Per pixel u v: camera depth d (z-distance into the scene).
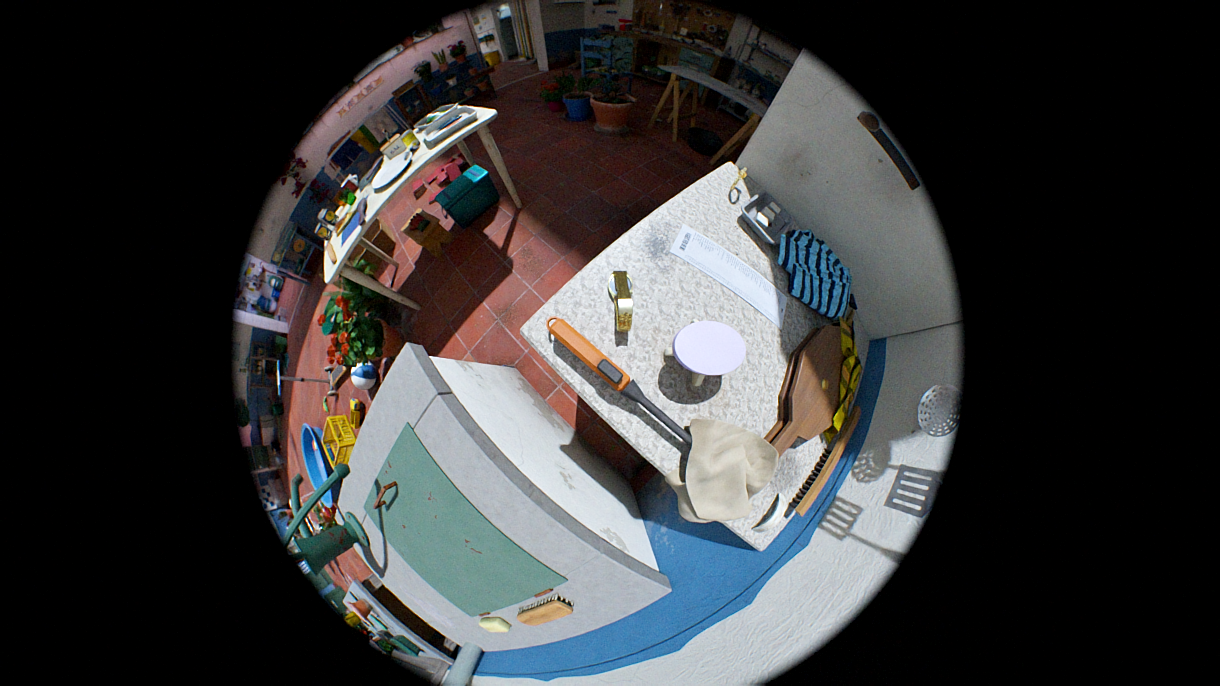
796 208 0.293
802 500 0.226
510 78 1.623
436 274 1.137
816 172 0.186
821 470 0.233
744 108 1.186
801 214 0.293
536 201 1.191
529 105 1.399
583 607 0.293
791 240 0.266
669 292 0.289
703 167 1.257
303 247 0.842
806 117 0.108
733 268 0.294
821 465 0.246
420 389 0.351
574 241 1.154
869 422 0.203
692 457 0.237
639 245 0.297
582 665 0.159
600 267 0.293
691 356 0.222
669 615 0.236
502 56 1.727
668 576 0.354
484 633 0.255
